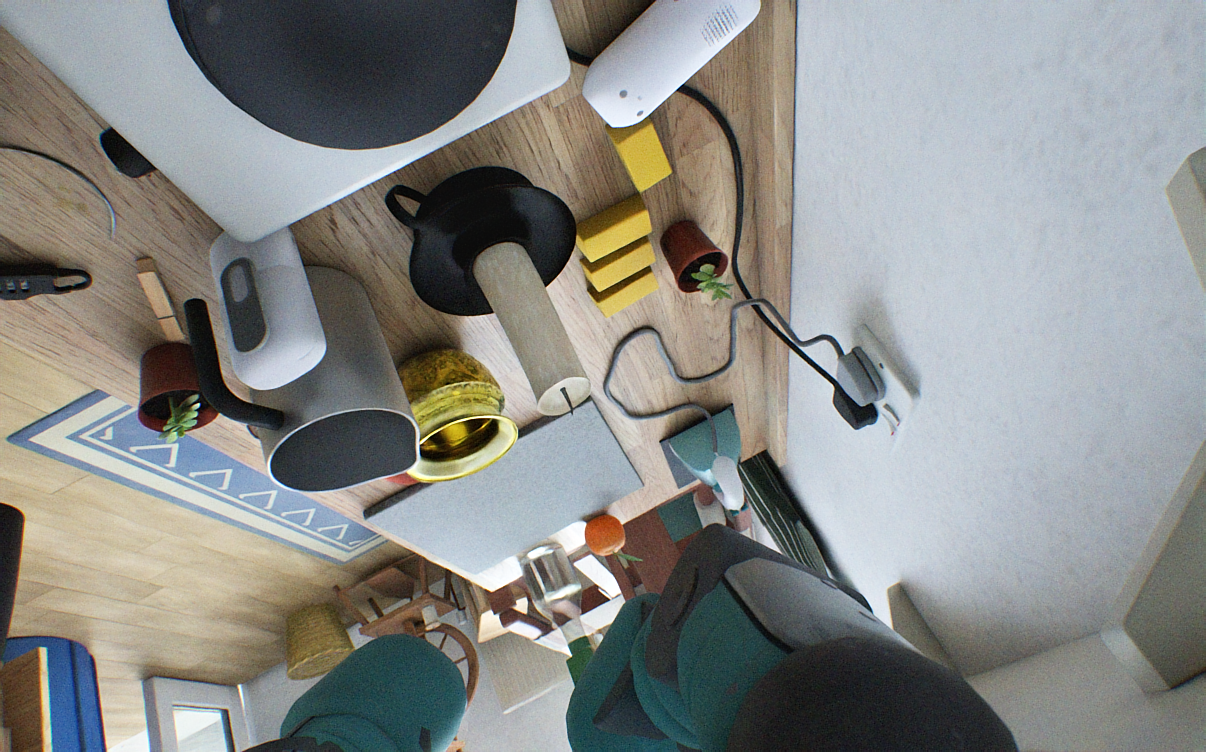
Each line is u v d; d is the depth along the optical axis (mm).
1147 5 268
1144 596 205
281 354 432
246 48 340
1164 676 196
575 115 545
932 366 581
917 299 549
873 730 56
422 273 561
